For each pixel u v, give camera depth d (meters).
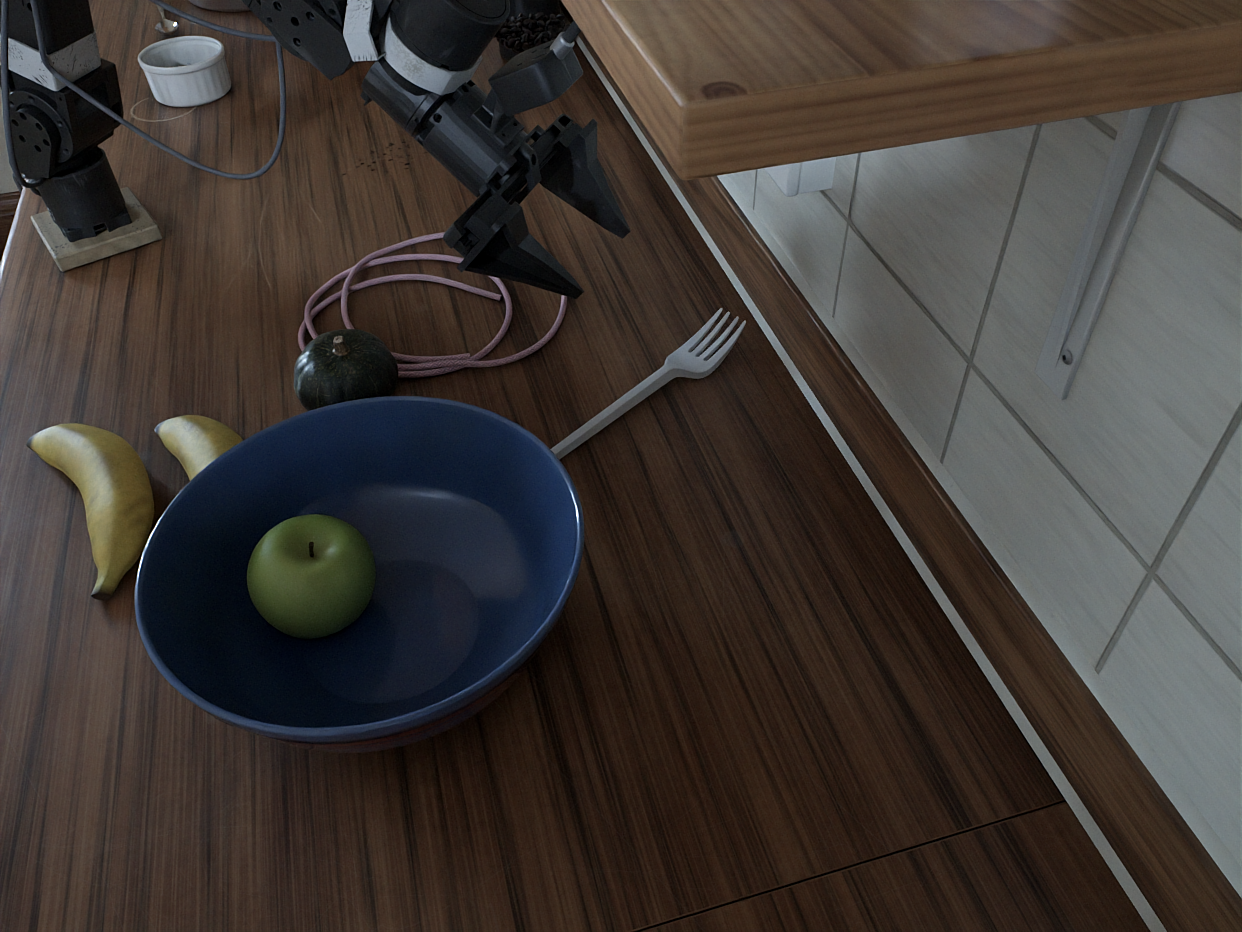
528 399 0.729
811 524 0.637
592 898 0.469
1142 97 0.253
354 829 0.496
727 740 0.528
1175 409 0.394
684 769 0.516
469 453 0.606
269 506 0.591
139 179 0.975
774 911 0.464
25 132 0.790
